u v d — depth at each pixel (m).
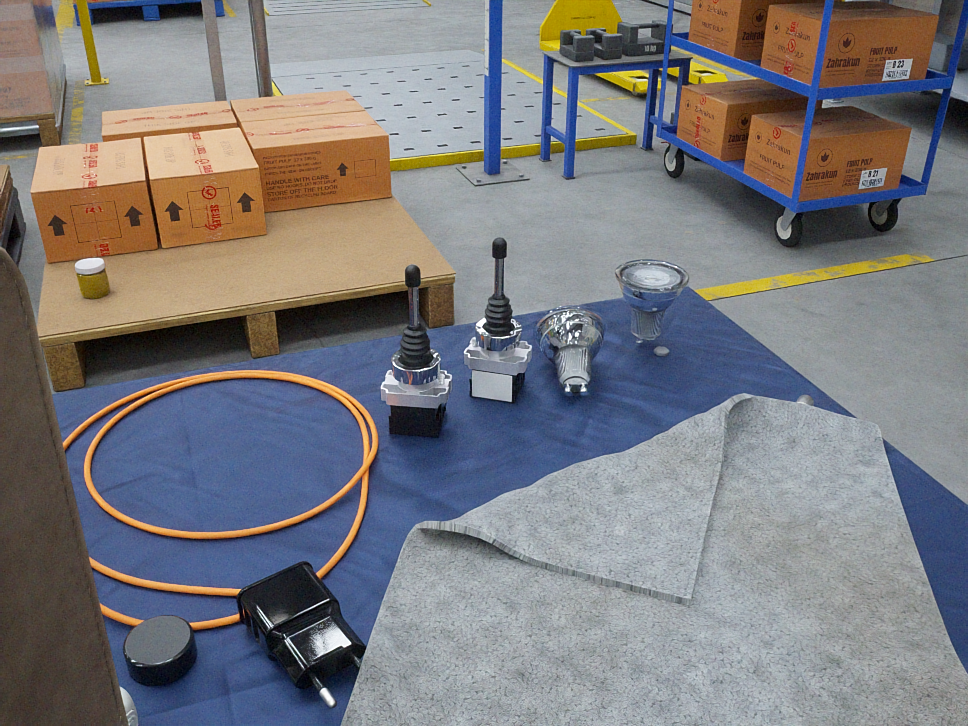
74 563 0.235
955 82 3.912
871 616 0.417
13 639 0.211
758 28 2.932
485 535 0.445
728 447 0.532
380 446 0.539
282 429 0.553
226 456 0.529
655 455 0.516
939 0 4.409
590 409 0.575
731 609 0.421
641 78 4.630
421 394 0.537
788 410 0.546
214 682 0.388
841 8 2.731
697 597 0.428
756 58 2.984
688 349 0.642
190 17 6.412
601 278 2.668
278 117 2.884
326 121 2.846
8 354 0.202
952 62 2.682
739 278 2.675
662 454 0.517
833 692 0.380
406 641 0.399
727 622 0.413
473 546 0.458
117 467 0.519
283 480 0.510
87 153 2.580
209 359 2.248
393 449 0.536
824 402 0.583
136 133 2.748
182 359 2.247
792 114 2.934
